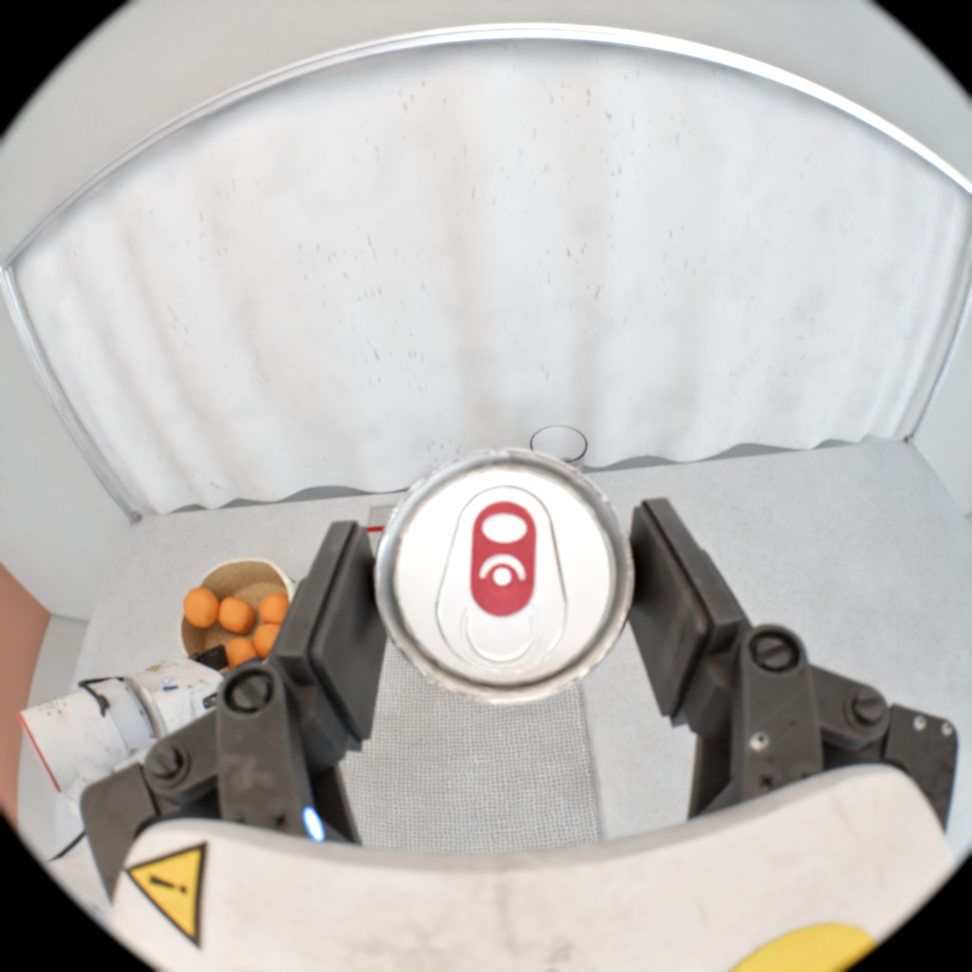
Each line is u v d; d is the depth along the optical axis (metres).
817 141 0.349
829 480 0.684
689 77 0.318
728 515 0.655
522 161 0.412
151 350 0.523
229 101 0.274
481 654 0.084
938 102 0.224
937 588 0.470
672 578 0.072
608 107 0.355
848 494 0.653
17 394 0.558
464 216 0.455
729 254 0.485
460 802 0.392
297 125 0.343
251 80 0.262
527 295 0.537
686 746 0.415
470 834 0.363
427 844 0.353
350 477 0.742
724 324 0.563
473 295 0.532
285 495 0.757
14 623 1.071
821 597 0.522
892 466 0.689
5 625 0.992
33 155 0.220
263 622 0.565
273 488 0.735
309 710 0.056
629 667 0.501
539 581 0.088
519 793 0.397
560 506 0.090
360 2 0.277
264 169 0.372
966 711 0.293
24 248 0.284
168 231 0.398
